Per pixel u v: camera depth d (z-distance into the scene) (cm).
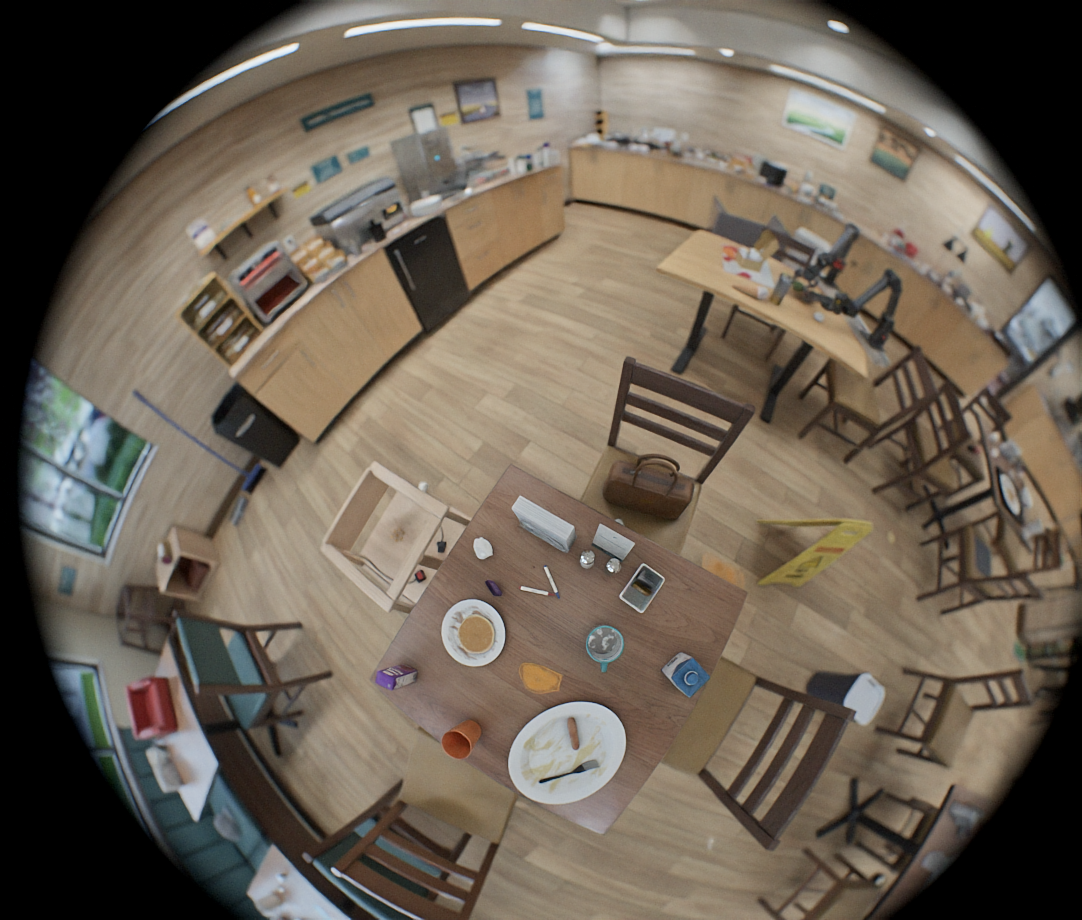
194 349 102.8
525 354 206.0
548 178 209.0
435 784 71.1
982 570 73.0
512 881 74.5
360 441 186.7
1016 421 121.3
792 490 153.8
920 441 112.6
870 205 156.0
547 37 94.2
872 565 129.2
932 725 53.2
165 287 63.7
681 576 71.4
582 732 57.5
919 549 126.4
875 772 73.2
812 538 141.2
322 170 106.8
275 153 71.6
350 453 183.4
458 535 104.9
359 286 148.6
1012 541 71.1
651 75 163.5
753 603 131.7
